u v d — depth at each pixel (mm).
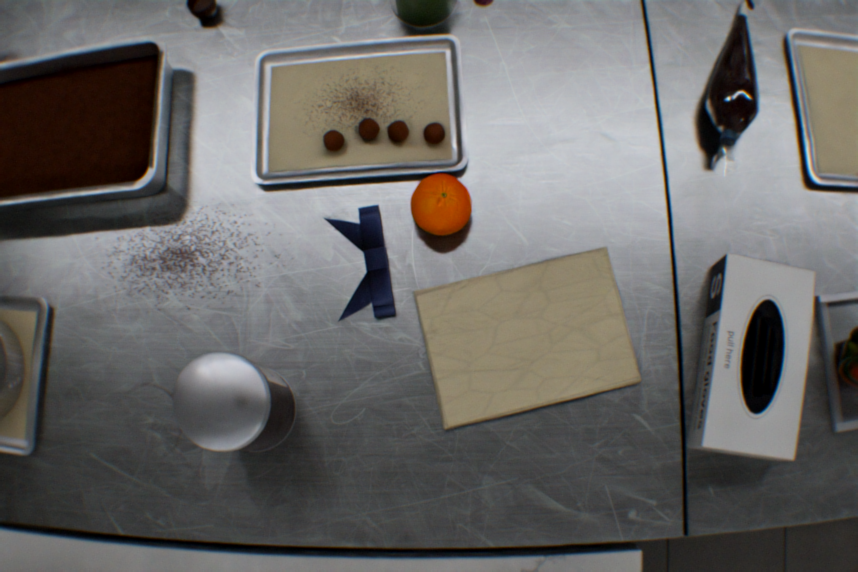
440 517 869
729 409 813
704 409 825
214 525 879
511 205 941
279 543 871
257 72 983
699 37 978
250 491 886
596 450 876
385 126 967
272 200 959
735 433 807
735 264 846
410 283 928
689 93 961
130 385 919
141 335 932
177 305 937
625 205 934
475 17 998
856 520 1667
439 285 923
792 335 826
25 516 890
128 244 958
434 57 984
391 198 951
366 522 872
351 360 912
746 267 845
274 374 873
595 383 883
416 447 887
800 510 844
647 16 988
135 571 870
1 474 903
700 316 901
